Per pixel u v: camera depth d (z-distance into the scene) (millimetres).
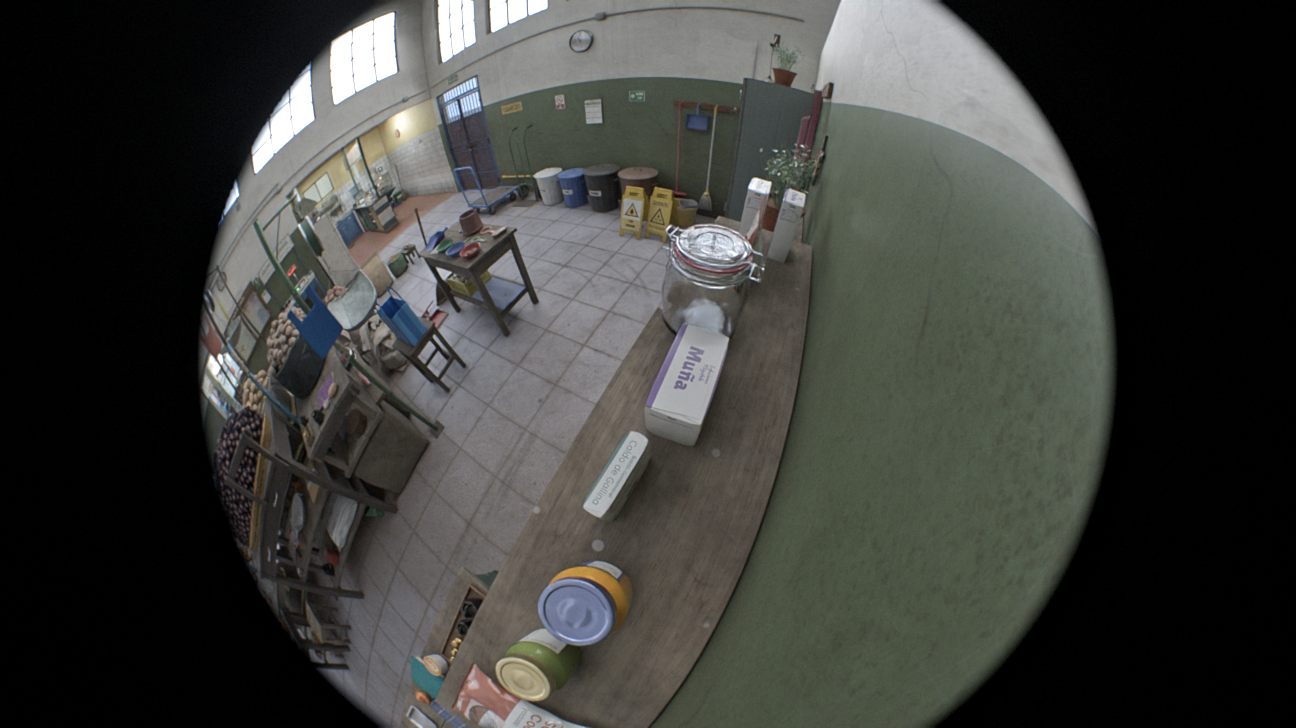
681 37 1581
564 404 1944
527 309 2465
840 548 121
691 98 2210
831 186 489
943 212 98
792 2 789
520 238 3197
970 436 62
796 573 151
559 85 2402
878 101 189
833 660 61
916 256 135
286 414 642
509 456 1712
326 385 912
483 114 2955
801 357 400
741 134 1251
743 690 93
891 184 180
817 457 220
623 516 281
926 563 55
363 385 1304
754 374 383
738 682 105
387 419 1285
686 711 114
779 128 1125
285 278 411
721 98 2098
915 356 122
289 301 1705
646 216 3114
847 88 360
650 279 2676
